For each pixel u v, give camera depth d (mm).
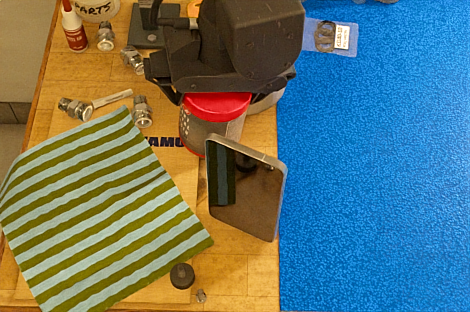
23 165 707
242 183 580
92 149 716
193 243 657
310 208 684
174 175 701
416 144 729
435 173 709
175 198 681
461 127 743
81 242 656
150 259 647
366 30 822
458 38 817
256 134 737
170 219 671
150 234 662
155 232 663
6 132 1683
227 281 641
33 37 1399
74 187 690
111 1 808
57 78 777
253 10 489
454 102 762
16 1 1303
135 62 767
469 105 760
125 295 627
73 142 721
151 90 769
